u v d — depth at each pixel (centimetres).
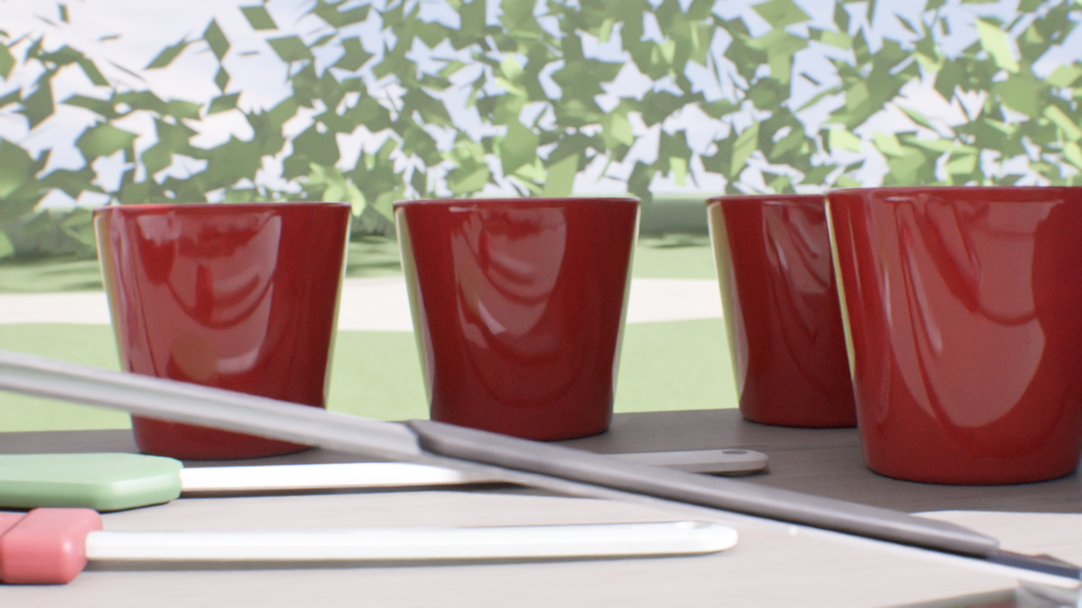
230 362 50.7
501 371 54.2
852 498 42.6
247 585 33.2
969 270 42.4
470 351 54.3
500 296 53.6
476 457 23.6
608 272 55.0
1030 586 28.3
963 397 43.2
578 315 54.3
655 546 35.2
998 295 42.4
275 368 51.4
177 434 51.2
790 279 55.9
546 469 23.9
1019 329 42.6
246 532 35.0
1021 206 41.8
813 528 25.4
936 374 43.4
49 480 41.6
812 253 55.3
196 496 44.6
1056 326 42.8
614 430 57.6
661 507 24.6
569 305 54.1
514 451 23.8
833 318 55.7
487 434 25.5
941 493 42.9
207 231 49.6
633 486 24.3
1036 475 43.7
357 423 23.9
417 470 44.9
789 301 56.1
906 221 43.0
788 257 55.7
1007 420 43.1
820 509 25.3
